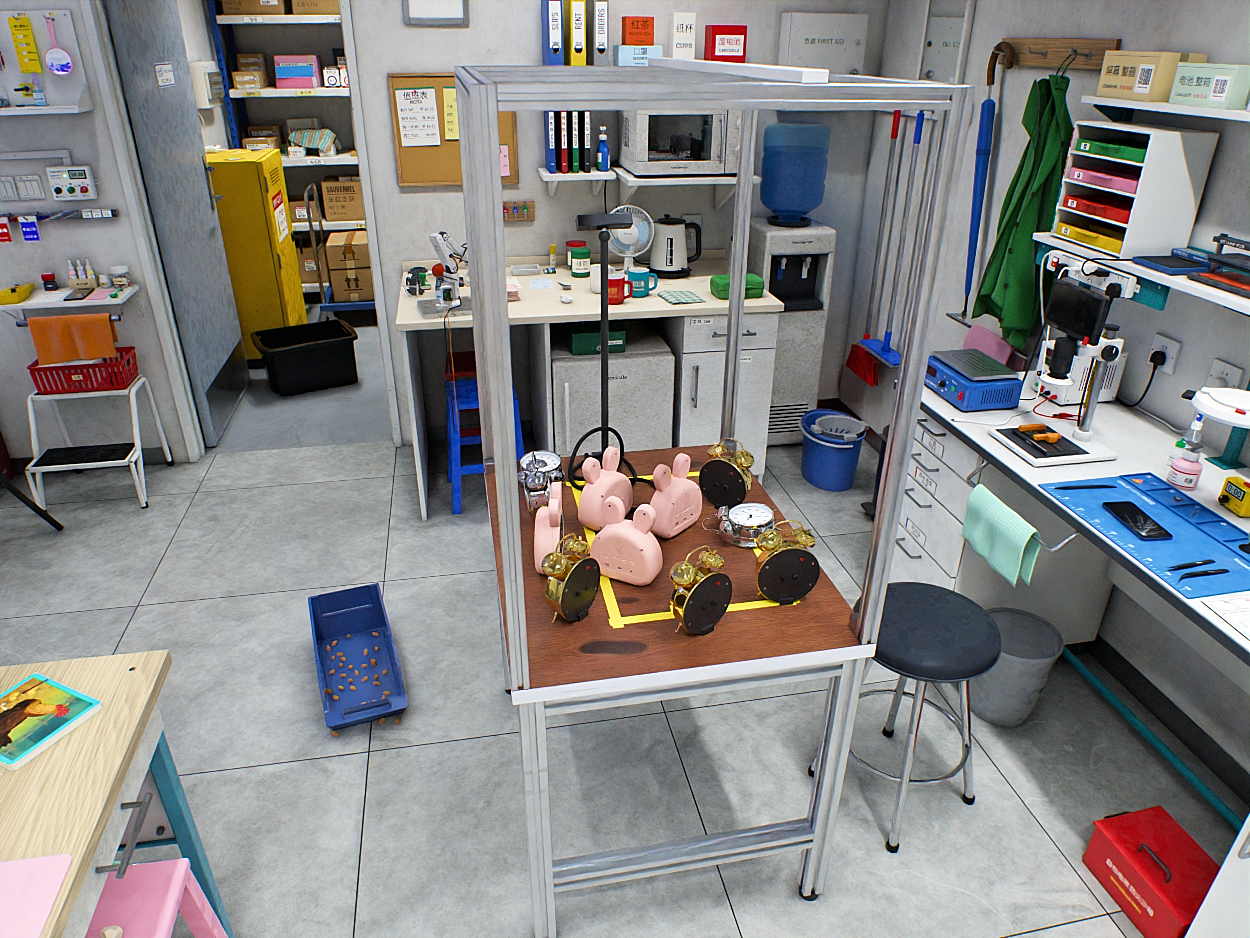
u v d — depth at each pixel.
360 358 4.914
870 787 2.110
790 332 3.617
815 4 3.356
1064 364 1.945
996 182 2.833
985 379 2.239
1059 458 1.978
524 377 3.837
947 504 2.294
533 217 3.511
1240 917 1.450
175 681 2.433
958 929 1.764
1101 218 2.111
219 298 4.077
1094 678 2.280
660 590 1.634
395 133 3.259
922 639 1.788
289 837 1.959
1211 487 1.892
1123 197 2.254
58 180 3.081
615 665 1.437
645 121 3.075
